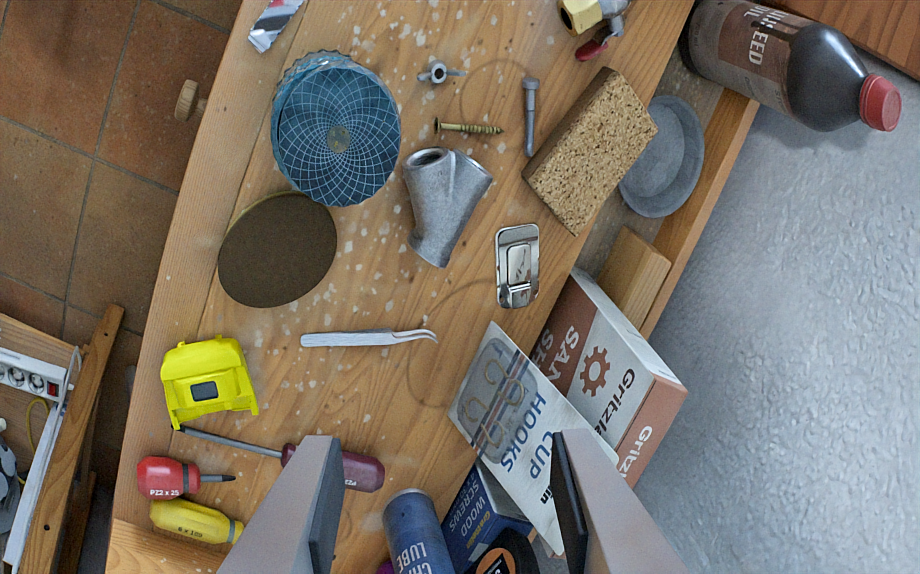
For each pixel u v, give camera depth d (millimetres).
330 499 122
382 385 548
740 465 504
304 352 514
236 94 416
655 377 442
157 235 1265
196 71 1157
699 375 585
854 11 442
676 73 558
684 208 597
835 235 471
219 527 533
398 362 543
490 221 515
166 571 514
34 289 1211
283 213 447
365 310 515
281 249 457
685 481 558
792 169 529
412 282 517
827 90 376
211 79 1174
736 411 527
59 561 1164
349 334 513
